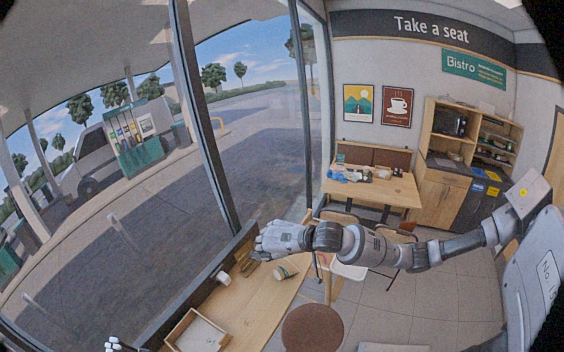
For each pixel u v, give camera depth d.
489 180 1.016
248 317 0.585
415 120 1.763
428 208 1.679
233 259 0.801
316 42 1.929
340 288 1.261
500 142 0.999
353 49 1.745
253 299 0.654
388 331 1.014
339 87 2.126
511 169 0.842
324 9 1.588
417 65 1.401
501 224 0.232
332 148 2.611
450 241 0.423
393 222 2.091
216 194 0.804
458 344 0.538
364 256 0.466
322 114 2.467
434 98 1.417
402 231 1.033
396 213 2.154
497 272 0.789
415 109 1.696
